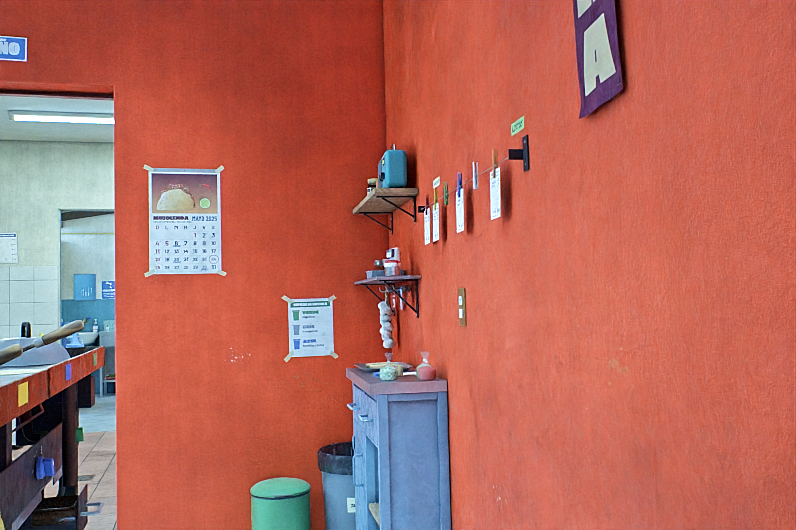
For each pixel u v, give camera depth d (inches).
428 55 105.58
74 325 69.03
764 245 36.64
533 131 66.56
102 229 413.26
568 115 59.13
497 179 73.08
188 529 127.34
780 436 35.74
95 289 410.30
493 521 79.75
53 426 76.51
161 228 128.86
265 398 131.83
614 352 52.18
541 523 66.19
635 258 49.09
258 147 133.95
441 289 100.39
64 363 56.11
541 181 64.90
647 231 47.53
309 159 136.19
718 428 40.54
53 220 275.87
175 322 128.66
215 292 130.64
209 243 130.79
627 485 50.65
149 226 128.41
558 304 61.69
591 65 53.77
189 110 131.22
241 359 131.15
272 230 133.77
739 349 38.67
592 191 55.16
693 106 42.35
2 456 49.26
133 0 129.82
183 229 129.76
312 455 133.39
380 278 110.93
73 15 127.16
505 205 74.29
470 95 85.59
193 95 131.54
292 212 134.87
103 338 391.74
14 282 271.27
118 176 127.59
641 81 47.96
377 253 138.48
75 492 76.67
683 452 43.92
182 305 129.11
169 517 126.67
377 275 120.88
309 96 136.84
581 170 56.95
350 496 121.95
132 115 128.72
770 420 36.42
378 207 127.99
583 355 57.13
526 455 69.62
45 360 71.61
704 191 41.45
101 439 261.62
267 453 131.40
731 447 39.46
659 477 46.59
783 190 35.27
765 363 36.71
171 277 128.90
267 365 132.24
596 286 54.76
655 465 47.04
